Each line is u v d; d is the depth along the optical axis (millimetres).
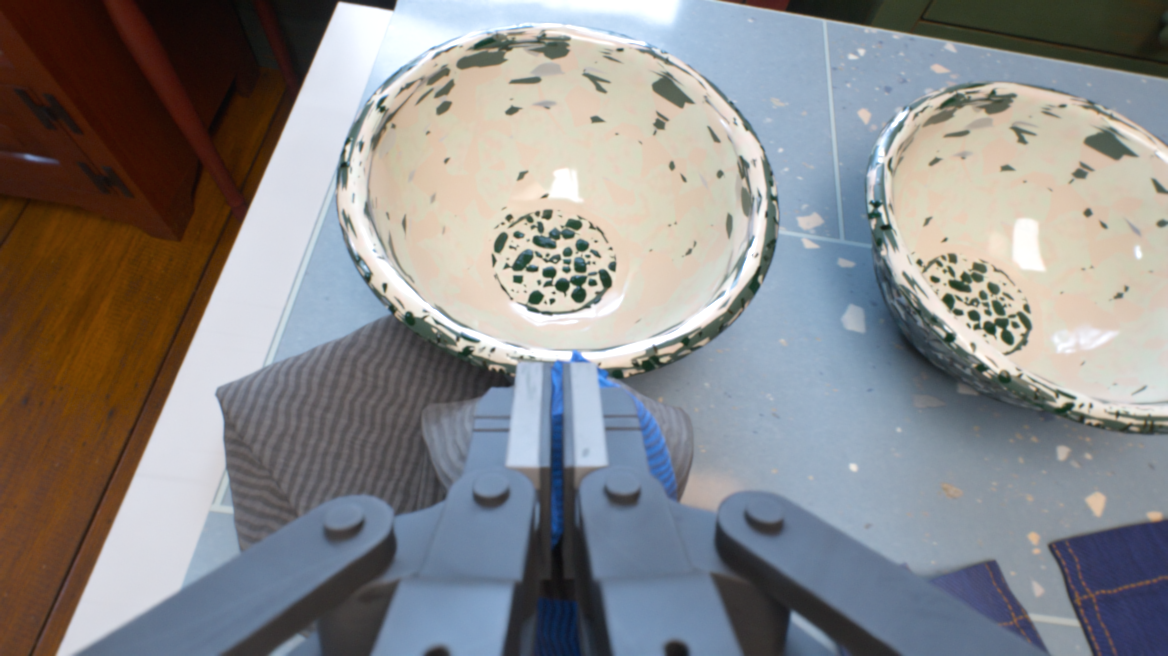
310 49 1347
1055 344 296
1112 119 281
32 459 1004
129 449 1027
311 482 228
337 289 273
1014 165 306
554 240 293
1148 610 246
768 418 268
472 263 283
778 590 80
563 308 278
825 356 284
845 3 798
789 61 366
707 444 260
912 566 247
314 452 231
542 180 302
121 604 216
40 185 1085
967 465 268
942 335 225
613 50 270
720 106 259
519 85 281
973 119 290
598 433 106
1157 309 278
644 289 282
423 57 253
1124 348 279
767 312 291
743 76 356
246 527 225
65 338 1093
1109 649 239
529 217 297
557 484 129
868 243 314
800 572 78
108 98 963
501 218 296
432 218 273
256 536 224
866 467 263
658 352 207
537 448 102
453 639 63
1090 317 295
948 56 383
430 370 251
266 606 72
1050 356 293
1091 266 301
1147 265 286
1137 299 285
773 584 80
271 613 72
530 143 296
